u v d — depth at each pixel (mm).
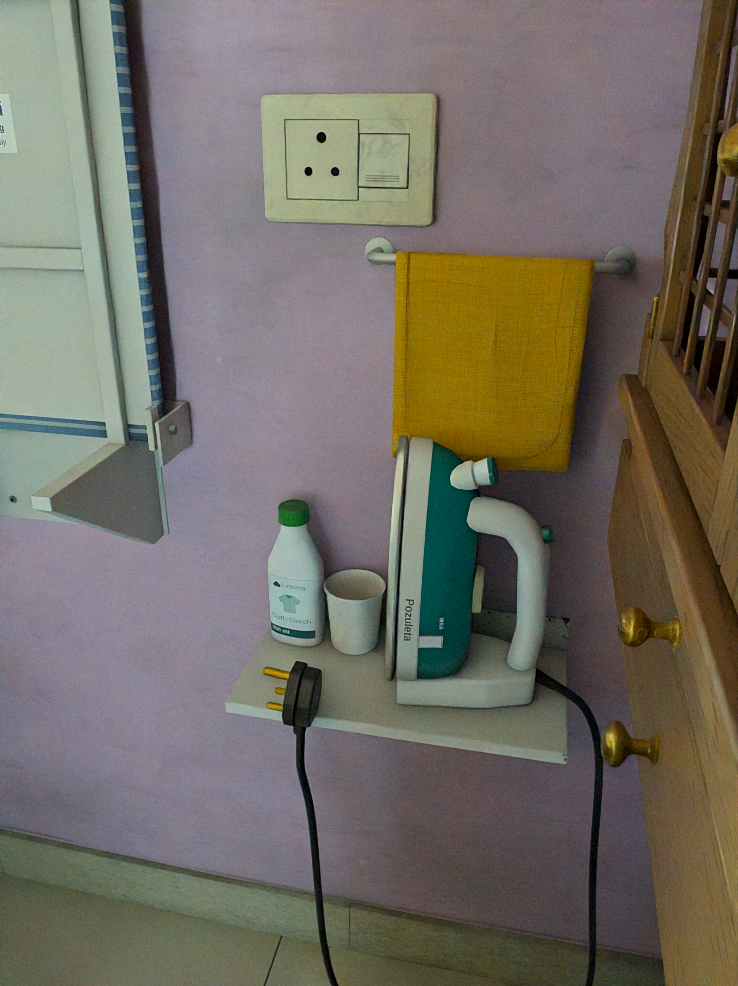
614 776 914
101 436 807
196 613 943
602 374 719
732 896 222
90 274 717
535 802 956
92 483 734
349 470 817
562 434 701
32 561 964
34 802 1170
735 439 307
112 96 656
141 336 746
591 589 816
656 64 606
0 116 683
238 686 788
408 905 1088
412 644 724
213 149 707
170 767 1070
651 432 475
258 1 647
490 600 847
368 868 1072
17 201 714
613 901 1001
